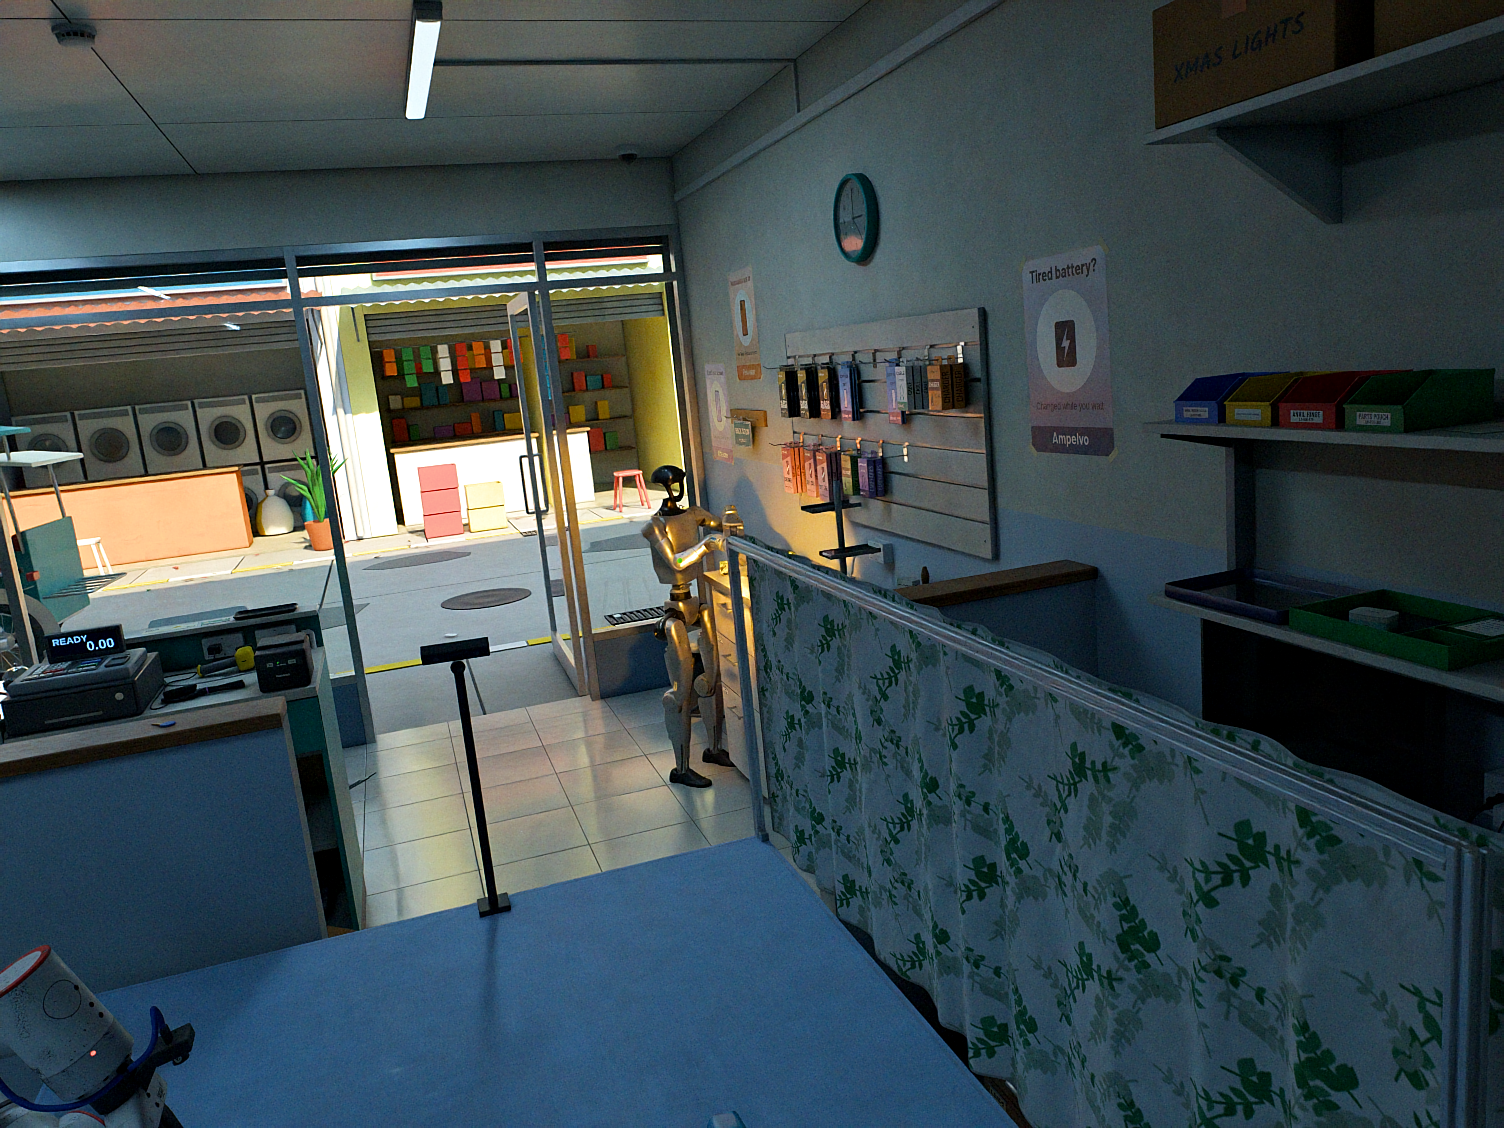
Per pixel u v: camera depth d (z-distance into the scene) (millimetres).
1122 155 2351
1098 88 2392
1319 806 827
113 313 4842
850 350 3789
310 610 3627
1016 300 2815
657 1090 1563
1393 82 1508
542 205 5373
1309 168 1817
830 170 3769
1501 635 1550
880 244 3495
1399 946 825
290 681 3198
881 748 1724
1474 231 1639
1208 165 2122
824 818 2046
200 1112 1611
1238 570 2131
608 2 3106
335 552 5291
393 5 2962
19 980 1073
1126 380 2450
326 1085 1646
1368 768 1786
